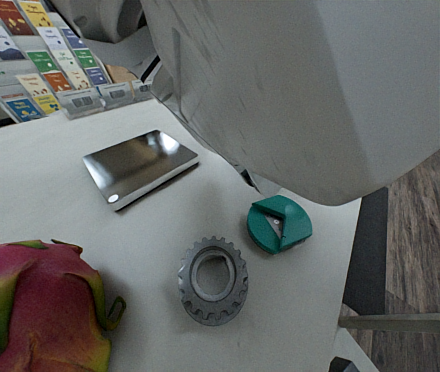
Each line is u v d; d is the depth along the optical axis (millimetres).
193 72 51
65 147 284
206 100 51
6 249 84
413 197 1309
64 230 159
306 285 121
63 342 71
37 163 248
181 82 75
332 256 137
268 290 119
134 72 127
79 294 84
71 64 1240
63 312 75
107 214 173
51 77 1173
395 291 831
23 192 200
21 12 1029
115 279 126
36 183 213
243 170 142
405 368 638
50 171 232
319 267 131
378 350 676
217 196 191
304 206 178
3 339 60
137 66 124
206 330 103
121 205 174
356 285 844
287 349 97
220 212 173
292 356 95
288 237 130
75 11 63
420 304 789
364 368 551
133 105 460
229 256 124
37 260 83
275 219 152
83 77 1302
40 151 274
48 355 67
